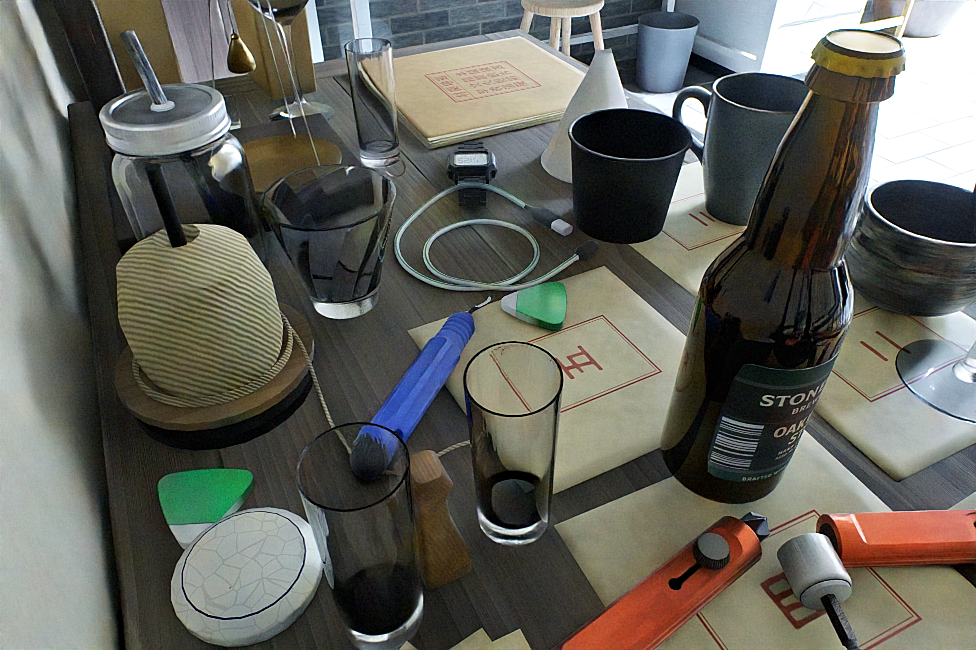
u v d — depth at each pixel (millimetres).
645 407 424
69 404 384
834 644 312
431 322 489
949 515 338
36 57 716
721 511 366
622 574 339
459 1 2737
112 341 475
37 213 466
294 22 760
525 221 592
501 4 2822
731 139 531
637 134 585
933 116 2745
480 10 2797
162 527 361
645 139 585
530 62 862
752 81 569
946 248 433
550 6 2367
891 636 315
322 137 665
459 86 802
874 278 469
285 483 383
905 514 338
